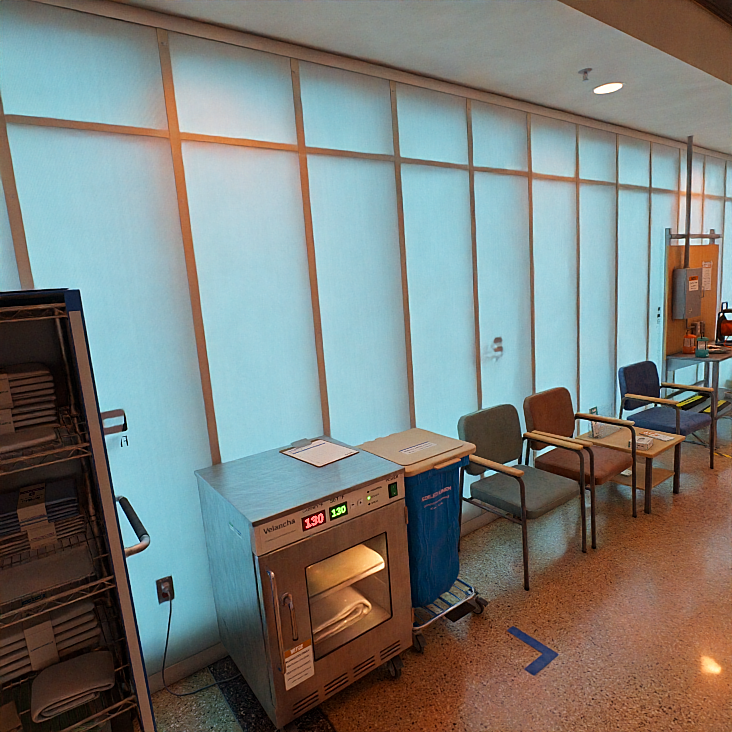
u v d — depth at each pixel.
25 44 1.646
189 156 1.996
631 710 1.849
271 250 2.247
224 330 2.152
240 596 1.817
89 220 1.810
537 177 3.334
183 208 2.000
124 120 1.845
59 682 1.382
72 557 1.420
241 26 2.024
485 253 3.097
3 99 1.626
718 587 2.507
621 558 2.830
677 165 4.546
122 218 1.874
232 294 2.158
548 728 1.804
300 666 1.729
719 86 3.125
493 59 2.516
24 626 1.485
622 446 3.393
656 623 2.292
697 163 4.798
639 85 3.021
